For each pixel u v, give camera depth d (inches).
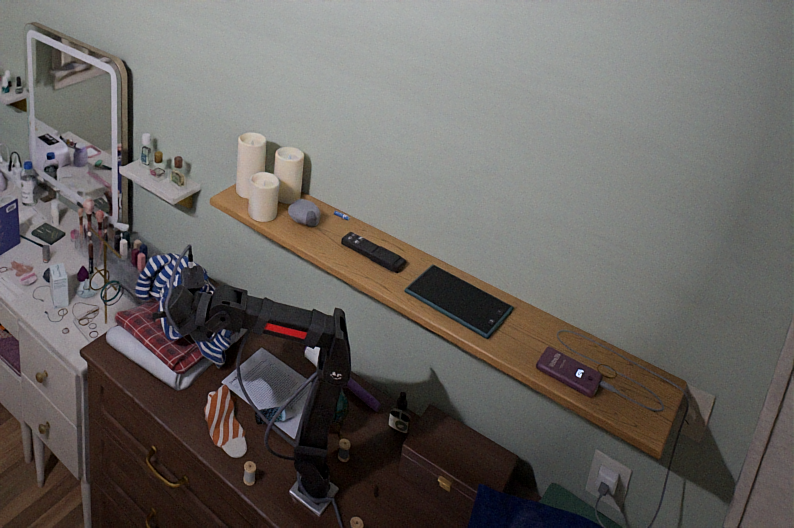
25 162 107.74
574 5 53.19
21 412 95.80
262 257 82.35
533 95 56.67
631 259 53.93
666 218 51.67
